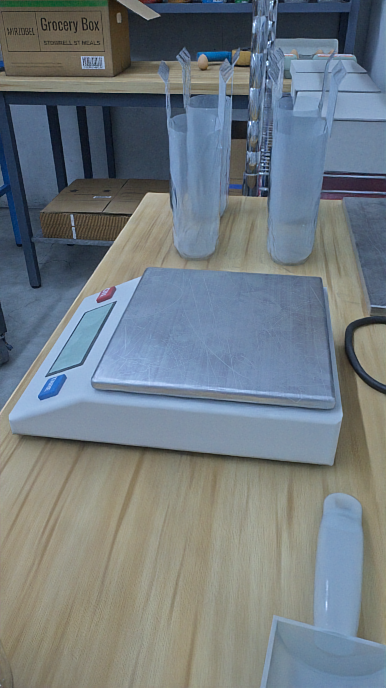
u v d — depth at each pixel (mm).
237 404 364
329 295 593
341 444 402
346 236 729
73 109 2983
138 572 316
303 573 315
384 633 285
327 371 373
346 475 377
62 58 1963
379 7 2297
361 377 464
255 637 284
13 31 1933
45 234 2329
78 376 400
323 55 1882
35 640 284
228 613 295
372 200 811
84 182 2593
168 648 280
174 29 2699
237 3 2207
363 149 931
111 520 347
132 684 266
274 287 477
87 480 375
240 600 301
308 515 349
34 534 339
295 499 360
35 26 1916
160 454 395
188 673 270
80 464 388
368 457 391
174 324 426
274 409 359
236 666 272
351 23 2204
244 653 278
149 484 372
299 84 1206
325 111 954
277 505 356
